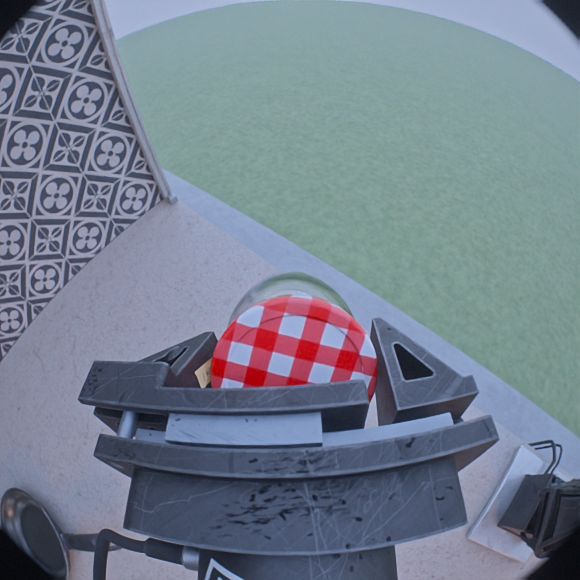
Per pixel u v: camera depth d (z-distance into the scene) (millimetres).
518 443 294
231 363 107
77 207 444
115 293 481
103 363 81
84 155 399
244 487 53
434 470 50
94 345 425
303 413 66
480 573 186
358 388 67
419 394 87
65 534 211
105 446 57
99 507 275
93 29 254
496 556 196
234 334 105
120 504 284
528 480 238
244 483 54
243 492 52
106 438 59
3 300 374
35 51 201
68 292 491
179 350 108
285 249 1575
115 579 203
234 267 494
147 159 505
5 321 392
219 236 535
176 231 552
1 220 314
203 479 55
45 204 382
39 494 265
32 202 356
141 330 438
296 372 108
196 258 511
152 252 527
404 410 85
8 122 240
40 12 155
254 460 55
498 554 197
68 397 373
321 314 105
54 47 224
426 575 209
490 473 280
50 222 408
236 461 55
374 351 108
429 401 85
